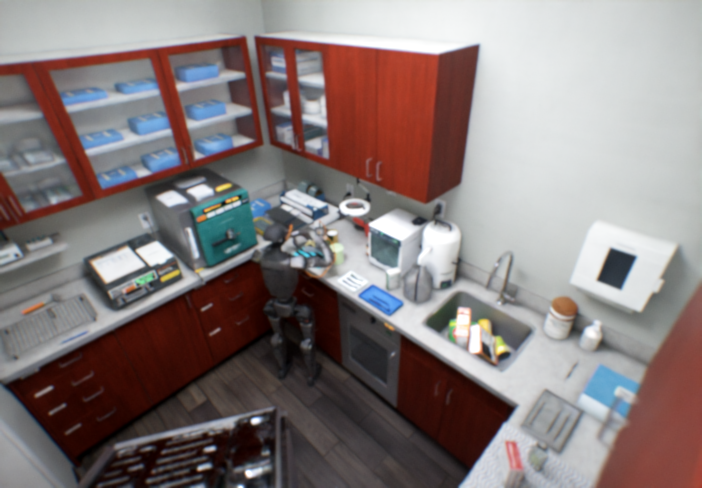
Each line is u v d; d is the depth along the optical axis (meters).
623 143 1.548
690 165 1.435
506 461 1.394
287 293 2.384
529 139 1.800
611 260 1.764
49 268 2.423
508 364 1.865
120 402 2.475
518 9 1.611
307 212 2.886
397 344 2.252
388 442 2.498
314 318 2.626
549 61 1.610
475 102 1.910
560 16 1.521
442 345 1.977
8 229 2.209
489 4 1.681
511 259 2.037
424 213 2.460
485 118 1.908
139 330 2.375
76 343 2.093
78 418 2.316
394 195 2.566
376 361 2.827
